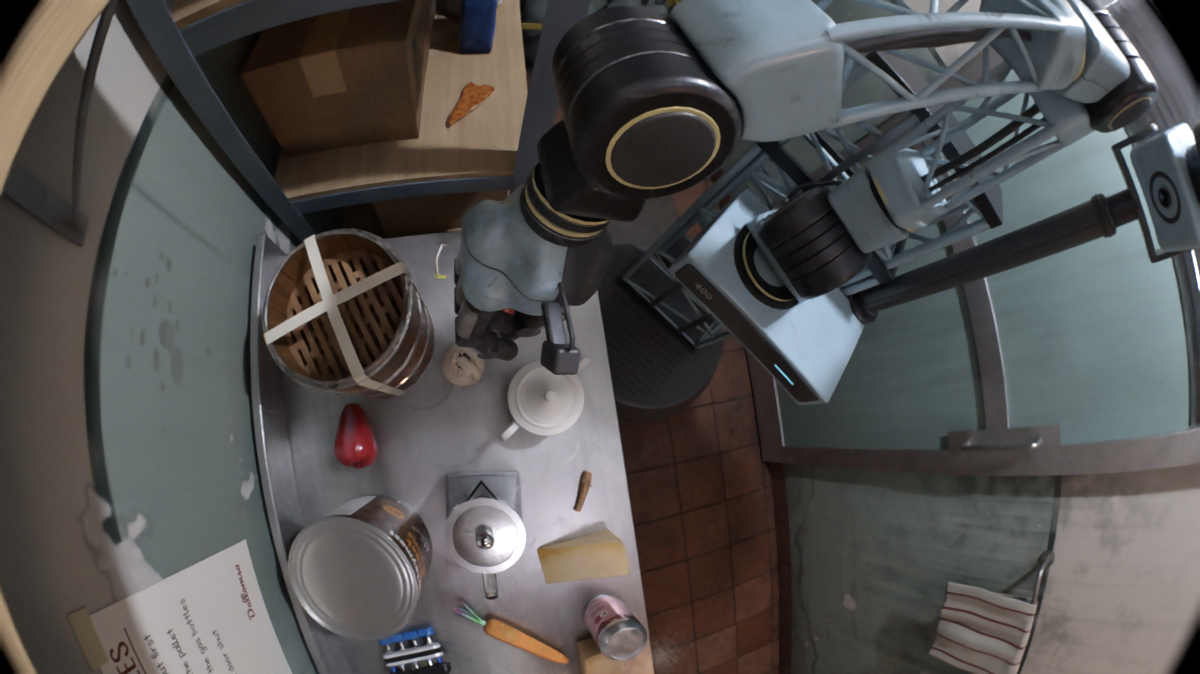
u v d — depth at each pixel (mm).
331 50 315
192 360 302
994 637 516
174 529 220
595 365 610
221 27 164
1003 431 637
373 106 433
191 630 185
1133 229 244
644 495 1501
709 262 611
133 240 195
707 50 140
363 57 344
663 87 136
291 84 338
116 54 89
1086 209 224
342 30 321
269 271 453
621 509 587
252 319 417
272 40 296
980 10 113
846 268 483
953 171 688
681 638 1444
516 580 532
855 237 470
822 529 1338
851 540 1189
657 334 1278
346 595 345
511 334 422
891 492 1032
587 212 220
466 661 489
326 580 341
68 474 101
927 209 342
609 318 1247
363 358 389
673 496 1530
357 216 849
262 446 400
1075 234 252
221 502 315
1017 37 81
